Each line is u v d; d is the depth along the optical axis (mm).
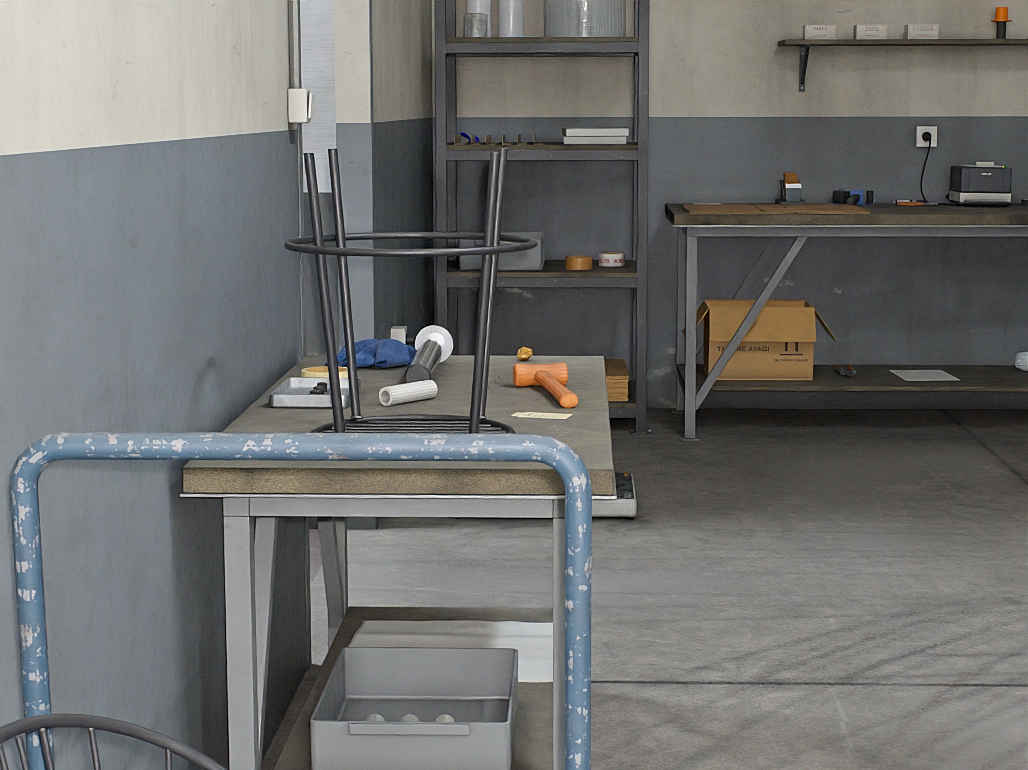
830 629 4664
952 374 7602
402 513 2928
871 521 5869
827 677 4274
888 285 7955
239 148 3465
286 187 4017
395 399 3450
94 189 2436
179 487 2957
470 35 7456
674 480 6514
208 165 3178
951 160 7874
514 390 3642
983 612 4817
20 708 2121
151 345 2761
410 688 3515
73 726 1666
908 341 7985
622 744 3830
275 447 1719
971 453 7005
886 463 6814
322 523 3957
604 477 2858
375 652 3507
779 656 4437
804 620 4746
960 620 4743
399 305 6513
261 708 3086
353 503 2928
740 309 7412
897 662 4388
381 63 5906
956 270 7936
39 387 2192
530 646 3869
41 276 2198
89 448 1725
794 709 4049
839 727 3931
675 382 8044
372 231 5644
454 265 7688
